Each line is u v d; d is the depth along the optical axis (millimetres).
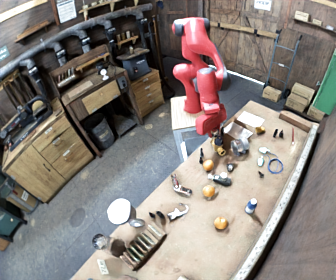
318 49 2080
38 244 915
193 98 1186
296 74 2581
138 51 1765
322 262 195
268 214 655
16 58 613
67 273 862
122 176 1662
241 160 829
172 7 2887
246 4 2233
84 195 1442
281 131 925
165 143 2016
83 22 1102
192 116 1254
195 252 541
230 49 3055
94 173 1638
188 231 591
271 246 569
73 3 891
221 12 2544
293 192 727
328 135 692
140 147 1948
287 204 687
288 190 662
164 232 578
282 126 1020
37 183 1065
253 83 3168
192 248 550
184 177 746
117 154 1849
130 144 1968
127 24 1688
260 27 2422
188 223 612
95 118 1780
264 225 588
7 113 772
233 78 3252
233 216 644
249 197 703
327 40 1903
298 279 224
